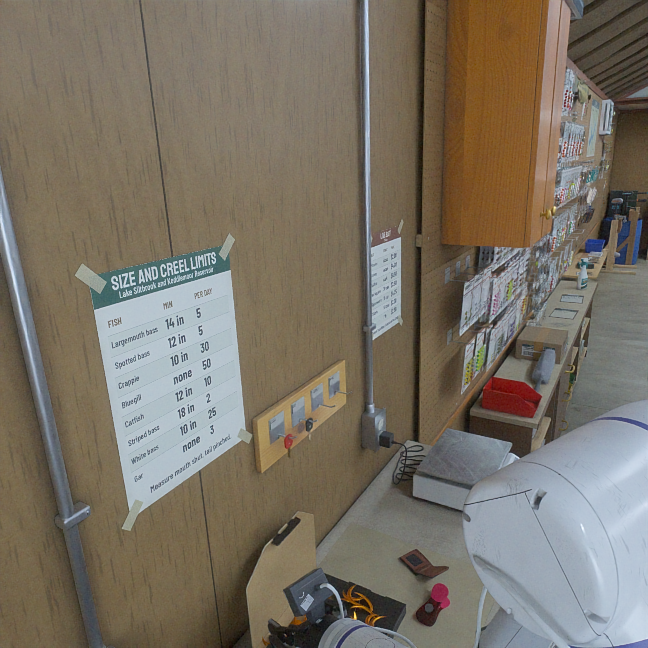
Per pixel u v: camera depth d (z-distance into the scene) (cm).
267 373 107.6
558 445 41.2
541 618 35.3
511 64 156.1
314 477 130.2
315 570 87.7
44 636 70.7
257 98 94.5
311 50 107.0
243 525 106.9
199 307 88.2
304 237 113.2
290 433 115.0
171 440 86.4
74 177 66.4
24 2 58.7
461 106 166.5
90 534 75.1
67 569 72.5
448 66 165.2
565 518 33.7
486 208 171.3
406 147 153.7
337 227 124.8
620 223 785.6
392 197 149.5
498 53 157.1
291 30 100.5
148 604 86.7
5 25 57.4
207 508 96.6
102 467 75.5
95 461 74.3
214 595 101.5
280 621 111.5
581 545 33.0
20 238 61.6
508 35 154.4
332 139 118.1
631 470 37.9
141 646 86.5
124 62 70.5
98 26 66.7
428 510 147.2
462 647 105.9
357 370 143.8
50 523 69.4
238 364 99.0
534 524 35.6
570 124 364.8
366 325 142.6
